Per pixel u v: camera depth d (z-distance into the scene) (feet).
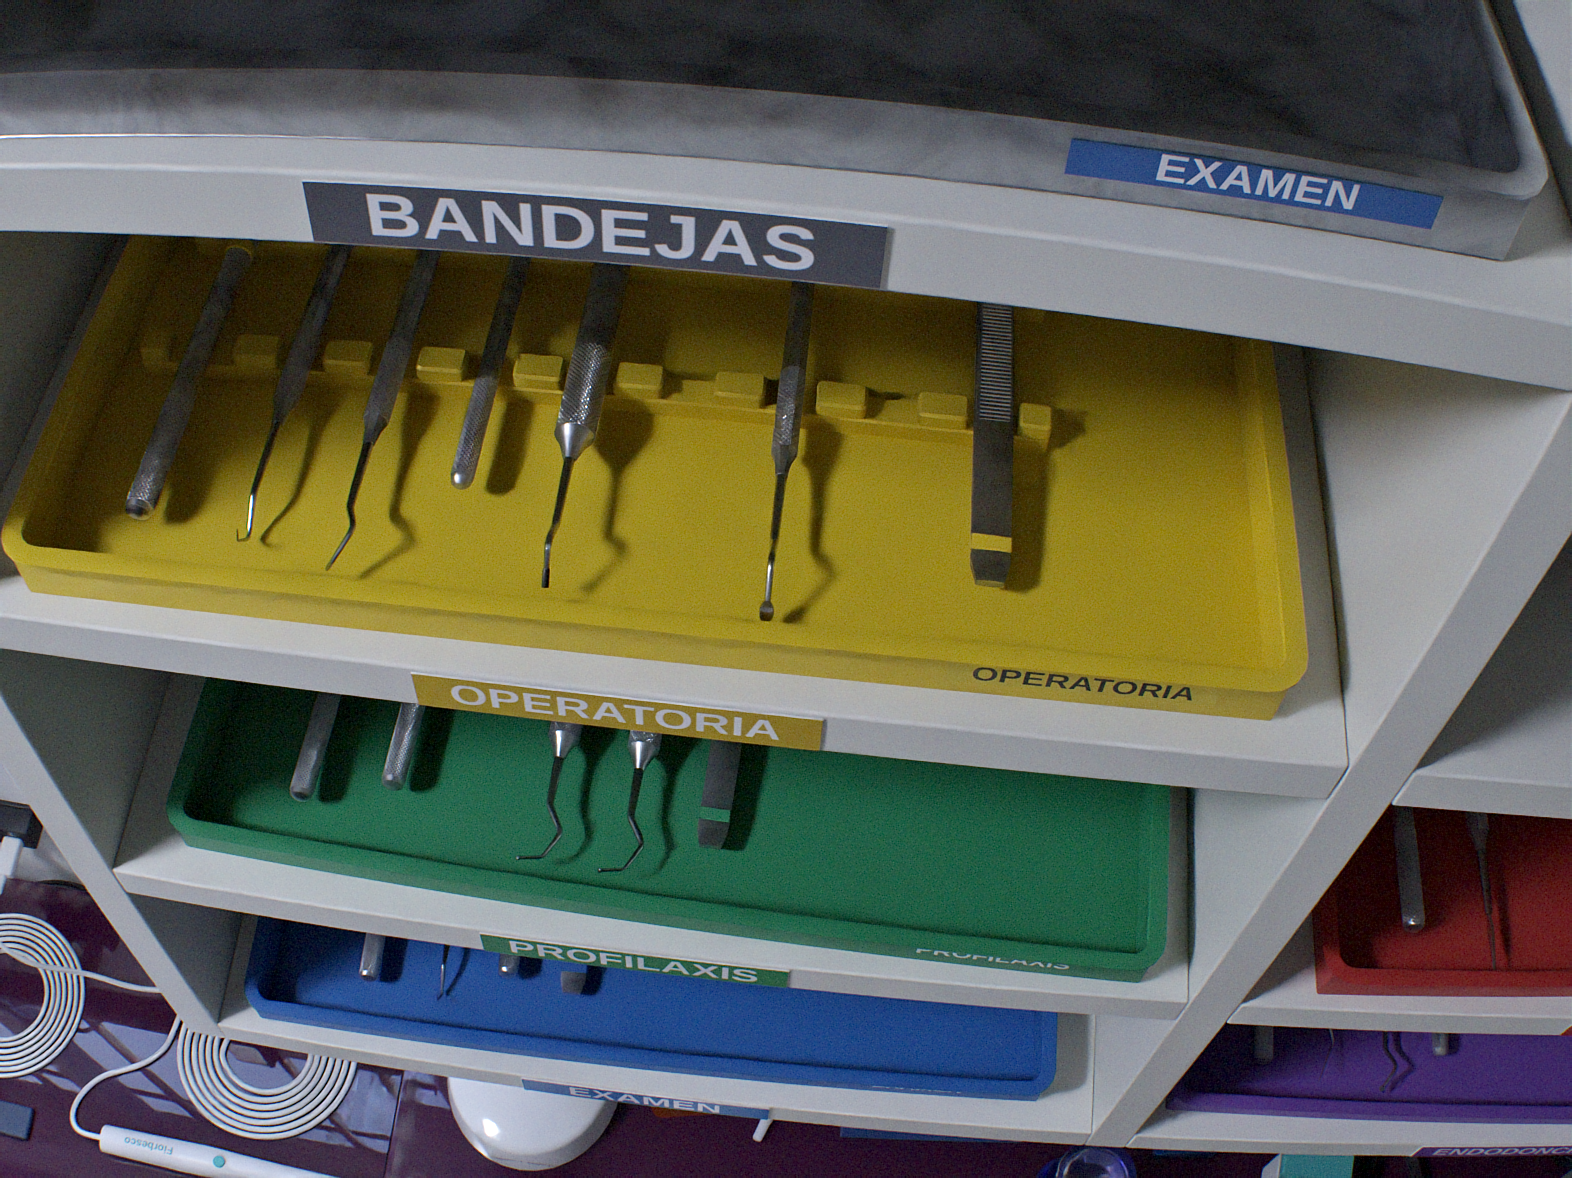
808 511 1.283
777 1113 1.960
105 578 1.190
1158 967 1.590
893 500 1.293
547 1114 3.164
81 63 0.777
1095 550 1.275
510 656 1.207
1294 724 1.203
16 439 1.291
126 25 0.883
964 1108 1.948
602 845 1.633
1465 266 0.817
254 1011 1.968
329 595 1.160
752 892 1.612
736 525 1.273
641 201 0.813
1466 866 1.652
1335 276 0.805
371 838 1.623
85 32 0.880
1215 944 1.505
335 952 2.013
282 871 1.604
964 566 1.261
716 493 1.289
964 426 1.310
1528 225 0.842
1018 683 1.190
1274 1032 2.004
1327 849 1.291
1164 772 1.214
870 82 0.777
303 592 1.161
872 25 0.893
